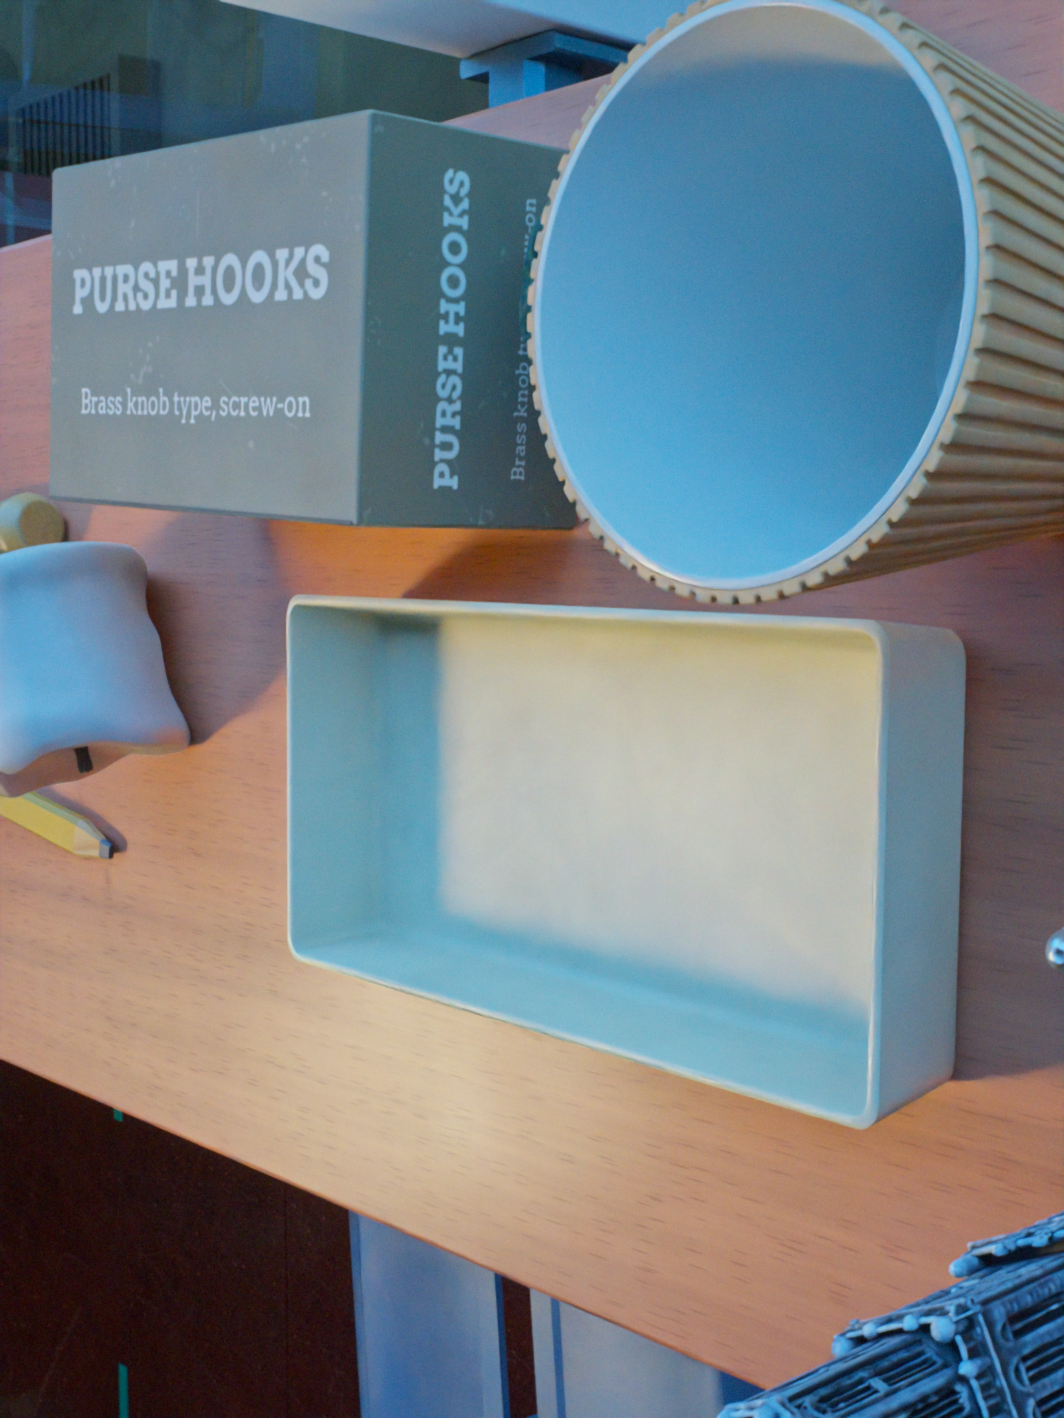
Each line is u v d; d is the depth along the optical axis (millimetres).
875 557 297
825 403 386
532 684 511
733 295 370
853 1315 442
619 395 354
